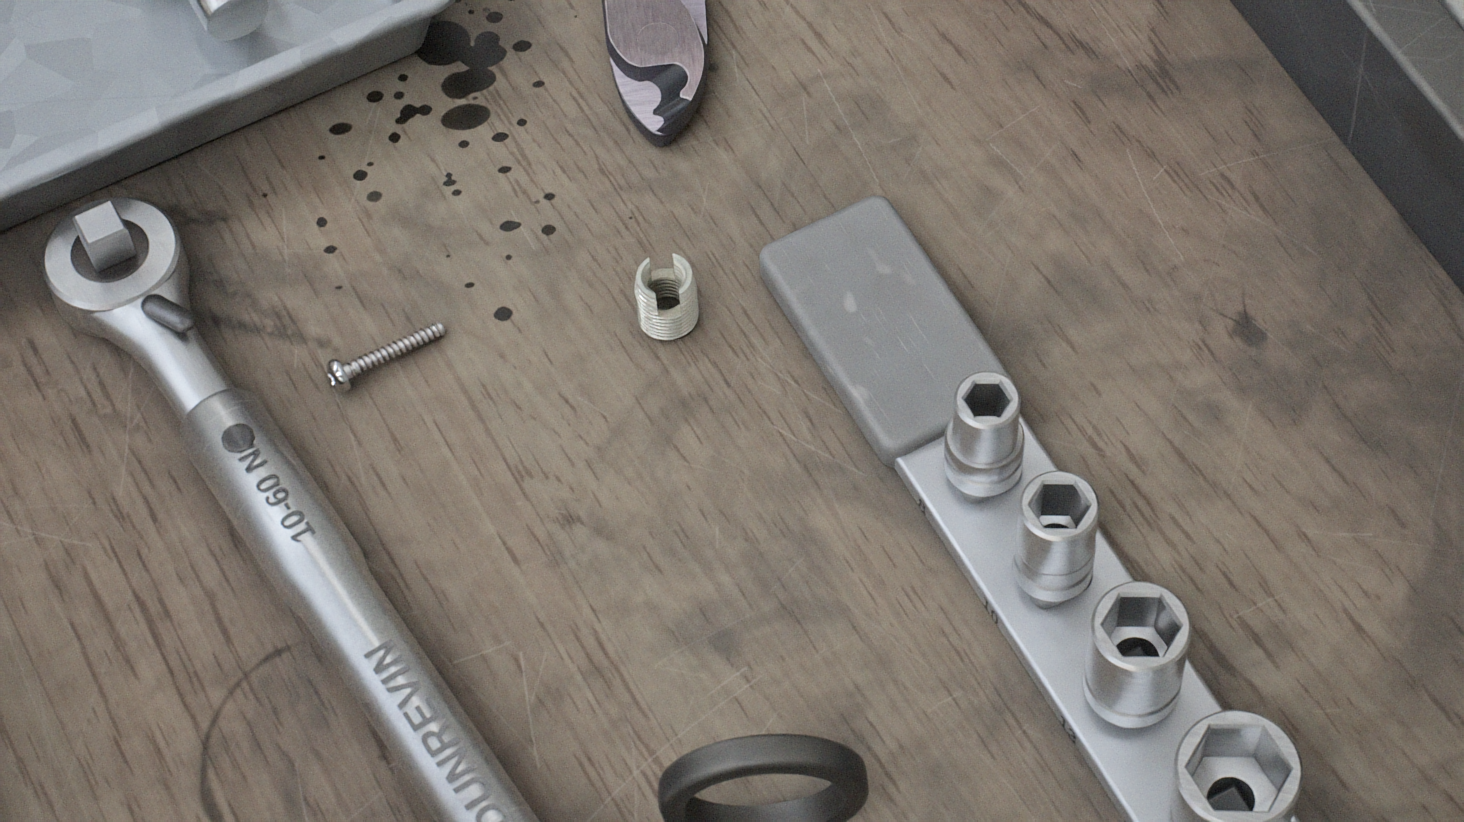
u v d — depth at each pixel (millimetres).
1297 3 752
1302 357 730
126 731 677
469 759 653
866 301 727
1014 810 668
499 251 746
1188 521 706
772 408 722
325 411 721
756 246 747
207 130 754
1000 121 767
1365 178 758
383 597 679
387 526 705
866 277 730
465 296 739
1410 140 729
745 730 678
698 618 693
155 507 707
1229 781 654
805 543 703
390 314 736
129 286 723
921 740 677
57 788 670
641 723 679
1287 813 630
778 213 752
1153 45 780
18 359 729
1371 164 753
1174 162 761
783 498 709
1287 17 760
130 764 673
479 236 748
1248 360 730
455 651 688
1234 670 686
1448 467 714
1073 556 669
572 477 712
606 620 692
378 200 753
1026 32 782
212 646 688
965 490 698
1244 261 745
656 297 736
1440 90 712
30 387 725
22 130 761
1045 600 684
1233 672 686
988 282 741
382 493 710
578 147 762
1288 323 735
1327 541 704
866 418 710
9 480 711
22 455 715
